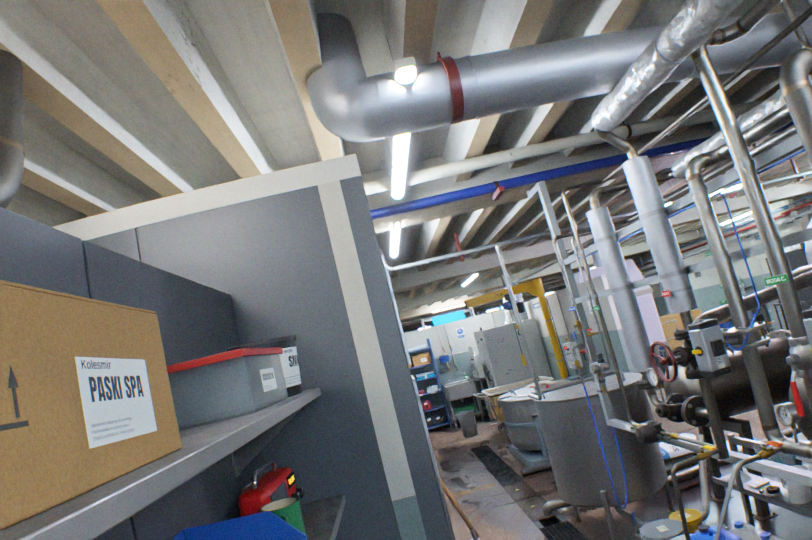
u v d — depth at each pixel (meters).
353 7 1.920
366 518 1.436
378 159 3.555
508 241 5.581
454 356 10.912
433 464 1.496
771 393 3.447
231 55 2.025
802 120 1.269
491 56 1.907
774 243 1.524
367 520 1.436
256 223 1.571
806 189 8.383
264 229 1.569
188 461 0.439
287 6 1.503
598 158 3.805
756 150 1.663
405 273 7.993
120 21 1.377
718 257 1.814
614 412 3.550
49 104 1.643
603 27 2.056
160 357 0.522
